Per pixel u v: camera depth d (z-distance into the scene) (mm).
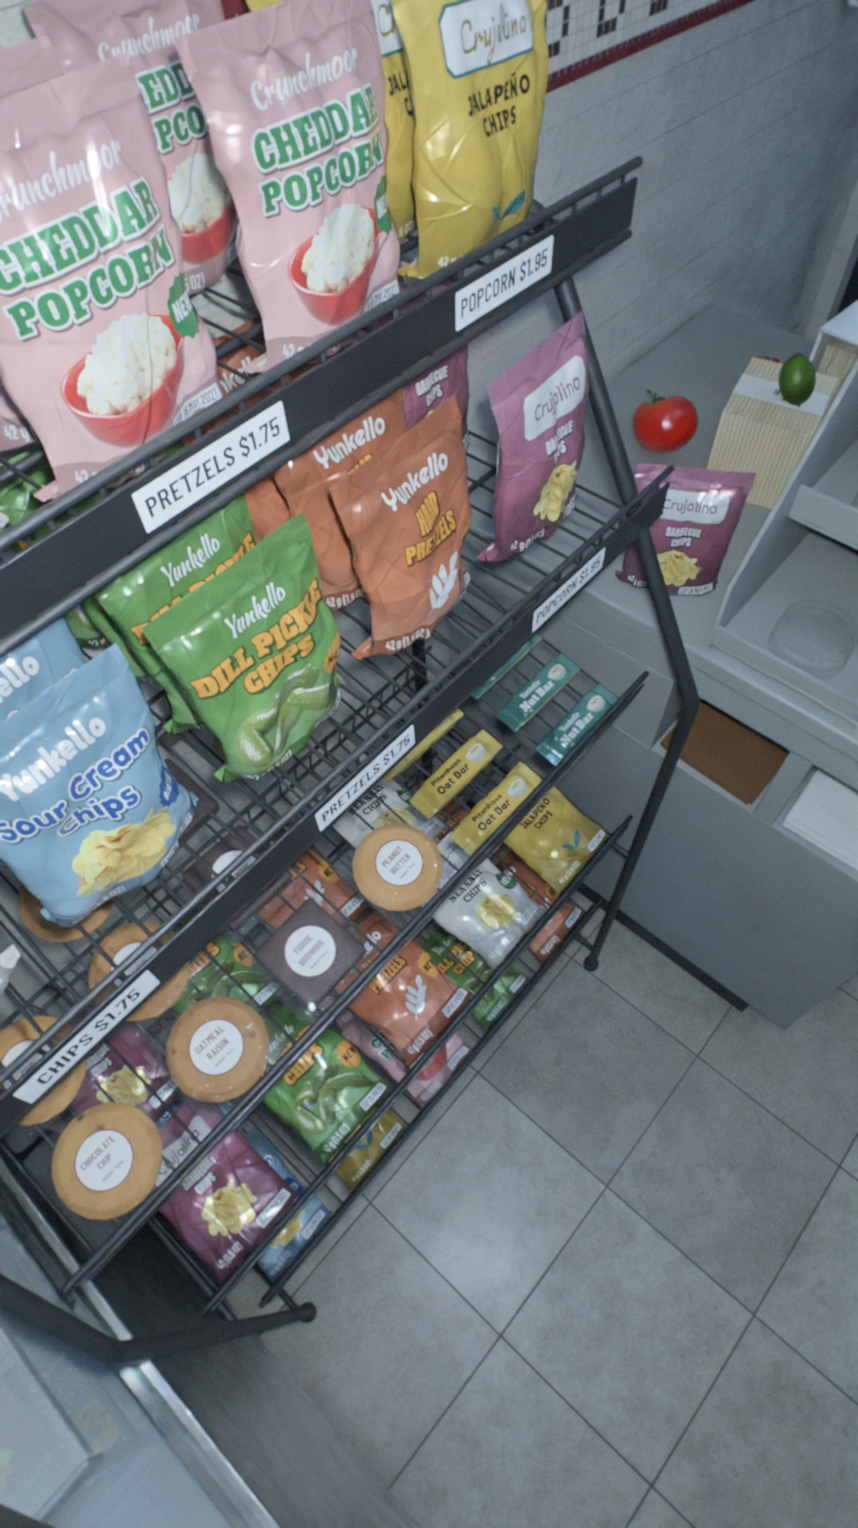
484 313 521
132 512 399
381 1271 1378
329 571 656
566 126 911
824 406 1050
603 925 1473
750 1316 1316
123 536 403
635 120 1000
